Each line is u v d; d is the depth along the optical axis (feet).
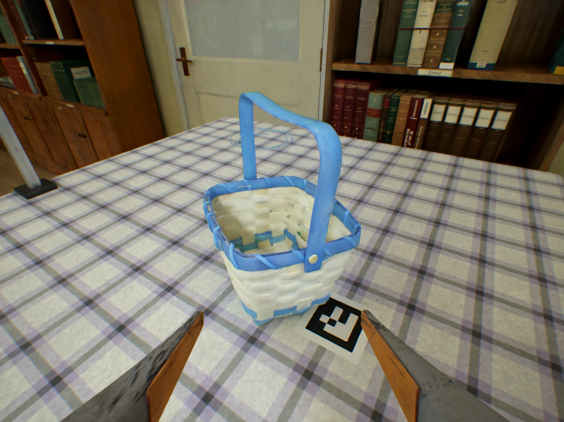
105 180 2.203
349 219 1.071
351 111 3.439
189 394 0.918
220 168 2.356
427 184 2.073
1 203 1.937
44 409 0.888
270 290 0.971
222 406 0.888
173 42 5.472
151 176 2.250
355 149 2.663
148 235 1.618
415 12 2.672
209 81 5.446
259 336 1.085
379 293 1.248
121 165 2.436
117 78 5.578
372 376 0.956
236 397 0.909
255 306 1.018
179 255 1.473
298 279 0.977
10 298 1.255
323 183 0.742
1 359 1.024
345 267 1.384
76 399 0.911
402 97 3.047
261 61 4.689
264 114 5.128
